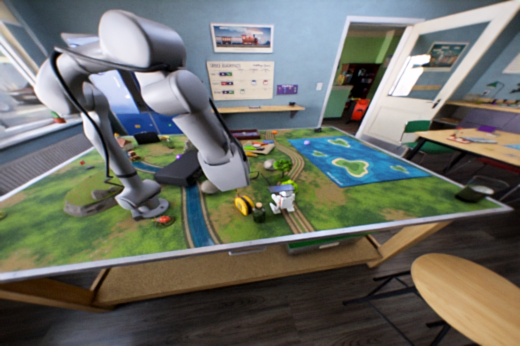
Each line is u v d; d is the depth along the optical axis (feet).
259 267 3.193
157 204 1.880
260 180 2.478
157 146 3.714
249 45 6.748
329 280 3.566
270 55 7.131
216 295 3.335
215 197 2.137
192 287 2.899
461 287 1.807
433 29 6.599
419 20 7.001
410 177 2.502
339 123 15.219
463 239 4.431
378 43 17.333
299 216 1.839
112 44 0.635
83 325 2.945
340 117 16.142
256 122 9.230
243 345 2.714
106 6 5.504
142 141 3.783
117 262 1.393
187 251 1.476
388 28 15.234
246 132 4.496
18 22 4.552
